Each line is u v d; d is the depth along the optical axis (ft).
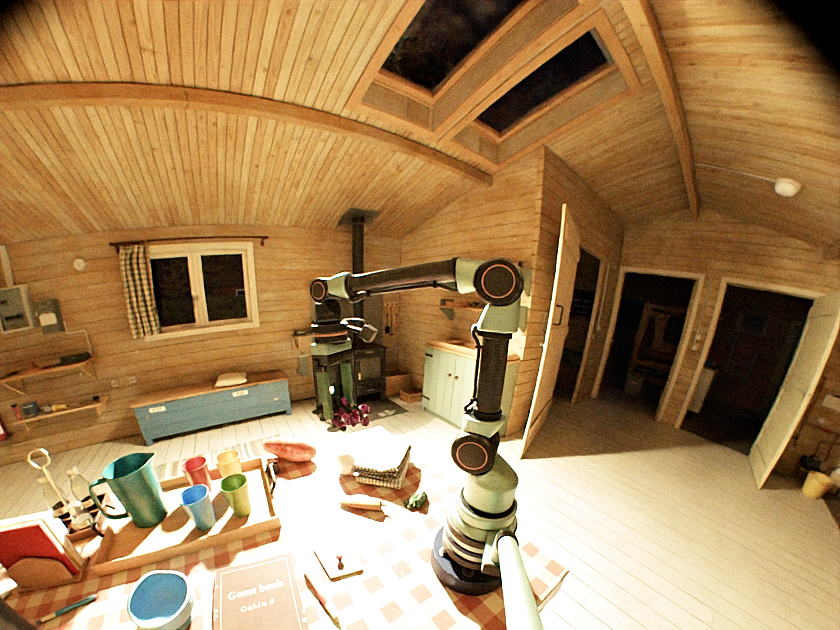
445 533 1.695
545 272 6.760
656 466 6.813
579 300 11.983
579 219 6.912
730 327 11.957
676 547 4.078
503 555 0.901
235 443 7.704
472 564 1.498
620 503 5.479
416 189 7.154
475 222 7.561
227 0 1.548
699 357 8.093
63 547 1.210
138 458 1.871
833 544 2.895
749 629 2.266
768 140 2.282
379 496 2.447
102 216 4.708
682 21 1.370
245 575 1.526
